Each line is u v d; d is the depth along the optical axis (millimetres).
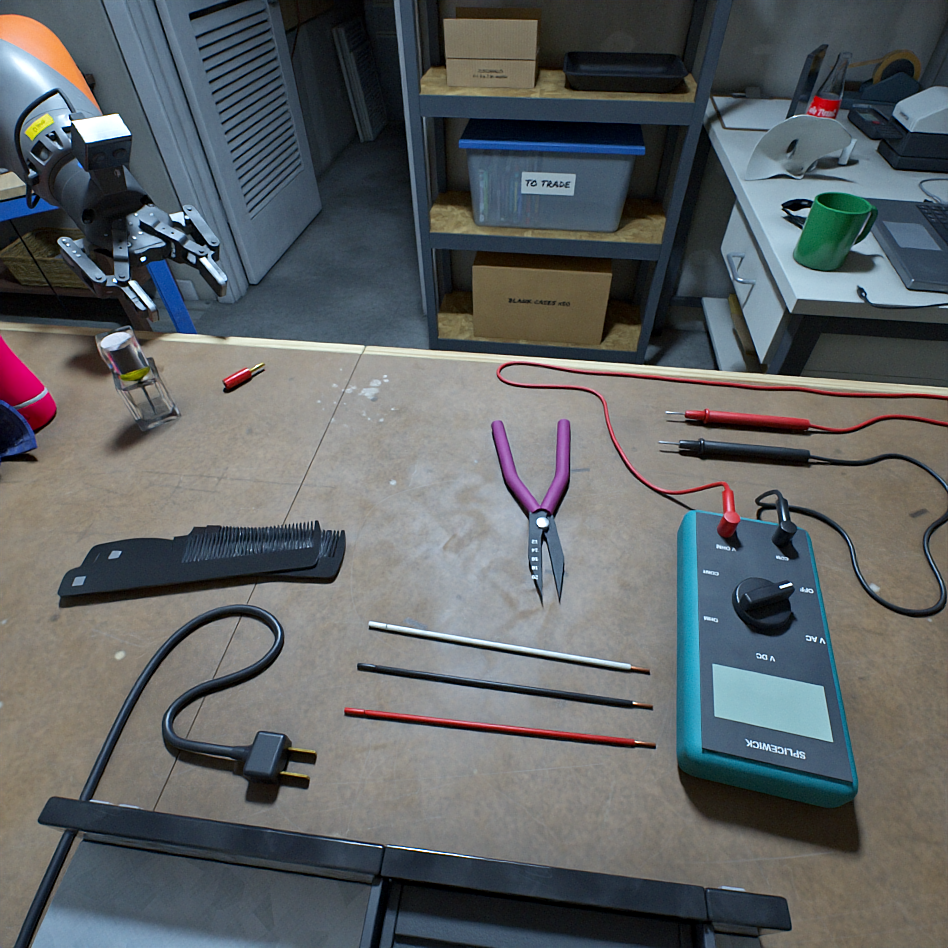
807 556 369
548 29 1552
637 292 2052
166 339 605
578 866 283
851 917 268
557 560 402
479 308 1872
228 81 2072
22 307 2335
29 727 329
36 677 350
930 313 836
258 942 256
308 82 3049
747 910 231
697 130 1388
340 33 3317
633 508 442
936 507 441
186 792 306
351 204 3028
